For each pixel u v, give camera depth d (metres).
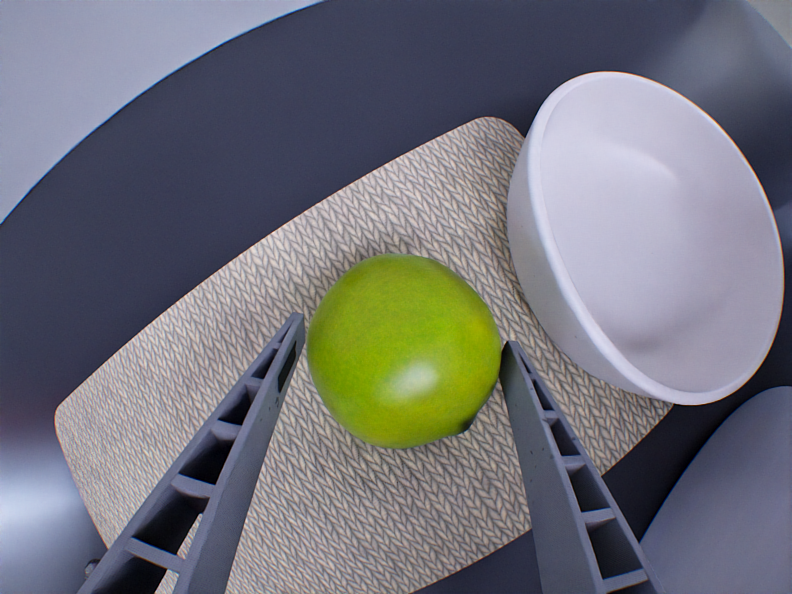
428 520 0.130
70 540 0.134
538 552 0.054
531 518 0.062
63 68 0.130
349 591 0.124
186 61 0.192
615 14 0.184
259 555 0.129
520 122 0.165
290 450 0.139
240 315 0.151
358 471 0.136
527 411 0.078
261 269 0.155
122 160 0.181
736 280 0.109
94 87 0.160
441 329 0.080
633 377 0.082
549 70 0.172
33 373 0.158
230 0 0.162
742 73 0.171
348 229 0.155
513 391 0.089
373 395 0.078
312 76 0.179
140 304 0.160
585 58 0.174
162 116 0.185
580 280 0.135
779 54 0.177
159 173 0.175
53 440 0.148
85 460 0.142
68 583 0.126
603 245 0.137
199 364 0.148
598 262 0.136
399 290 0.086
